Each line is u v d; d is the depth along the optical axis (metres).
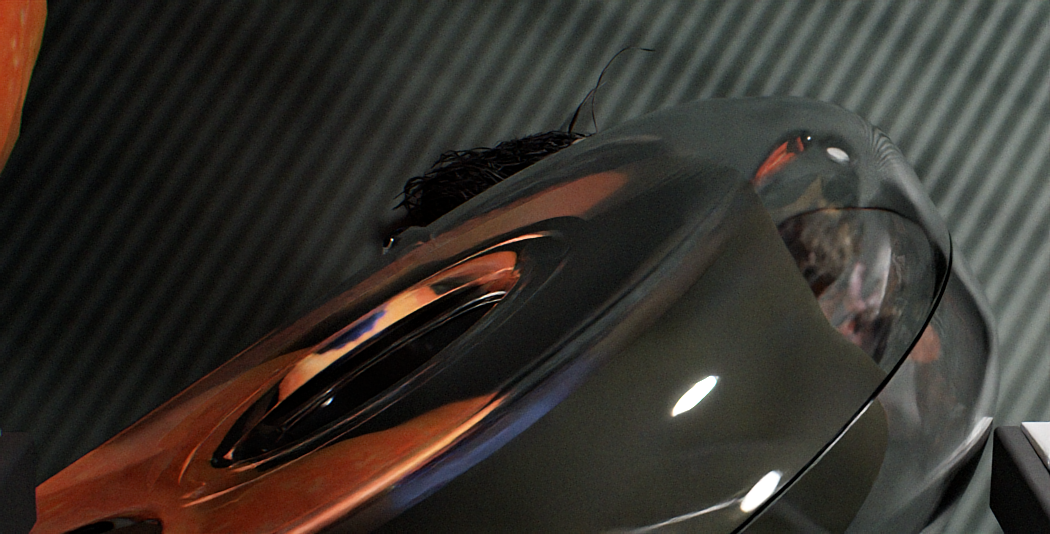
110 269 0.280
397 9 0.286
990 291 0.268
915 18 0.278
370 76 0.284
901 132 0.274
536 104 0.280
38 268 0.281
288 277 0.278
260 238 0.279
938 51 0.277
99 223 0.282
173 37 0.288
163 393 0.275
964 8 0.278
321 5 0.287
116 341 0.278
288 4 0.288
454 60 0.283
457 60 0.283
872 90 0.276
